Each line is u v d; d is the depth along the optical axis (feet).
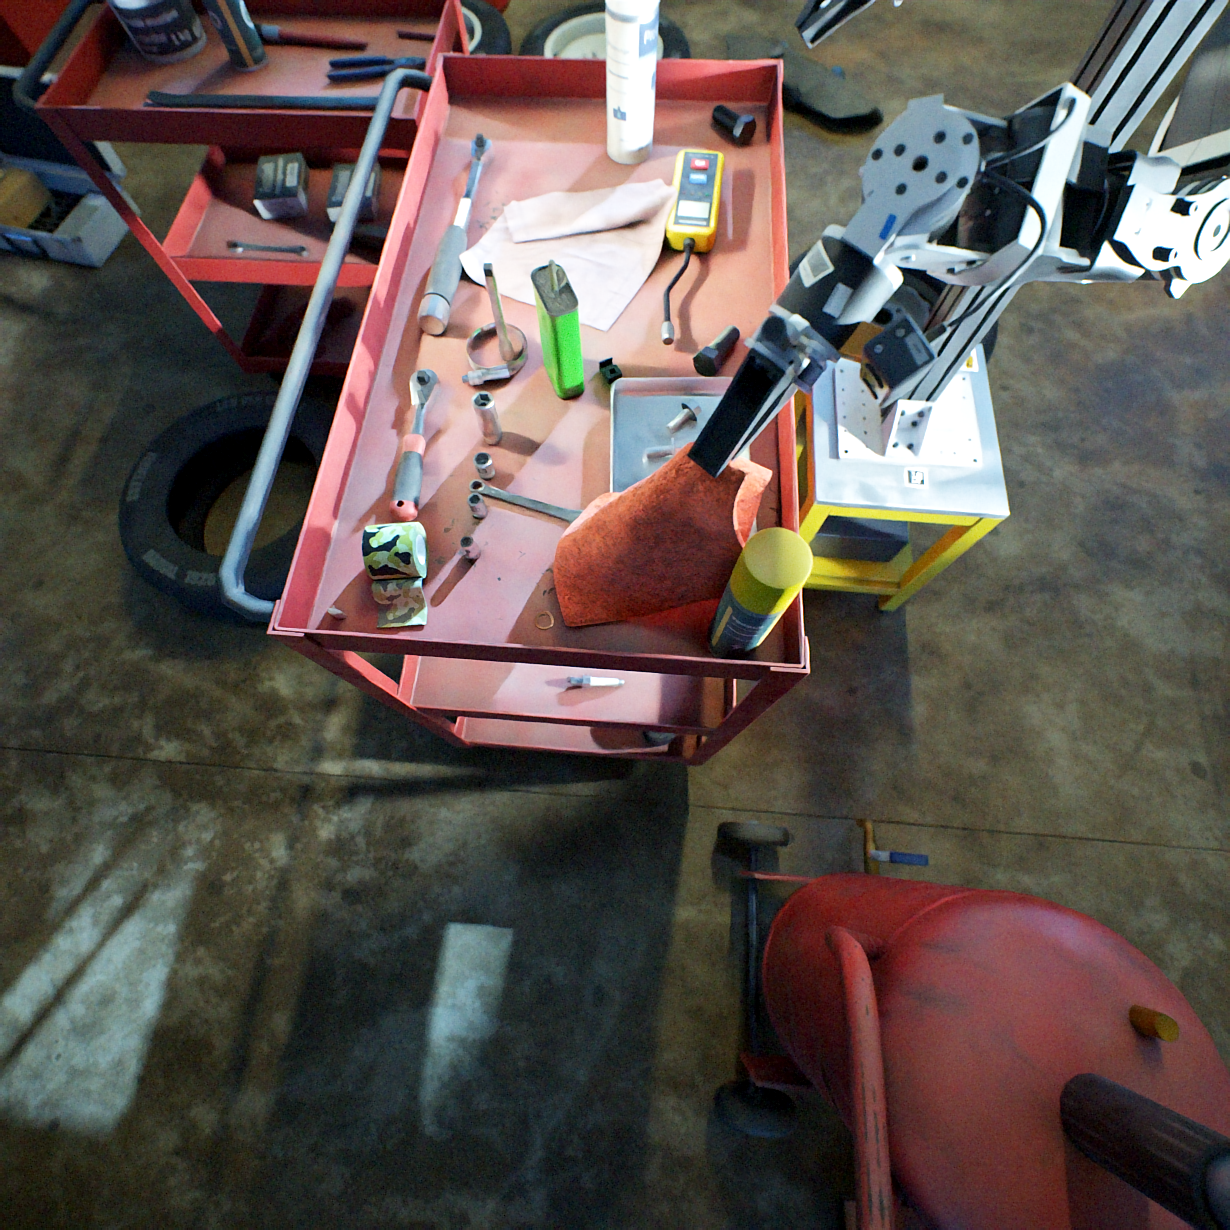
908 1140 1.811
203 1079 3.734
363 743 4.459
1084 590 4.765
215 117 3.340
